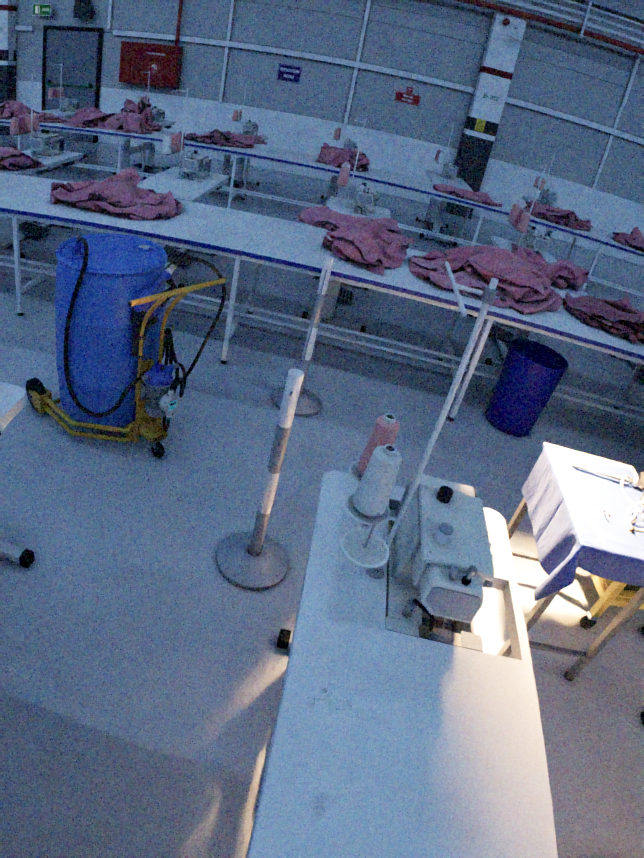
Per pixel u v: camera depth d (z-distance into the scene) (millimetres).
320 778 871
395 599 1228
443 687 1042
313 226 3786
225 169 7332
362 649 1103
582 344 2885
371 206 4292
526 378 3089
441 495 1224
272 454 1905
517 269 3104
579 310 3135
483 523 1187
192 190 4220
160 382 2439
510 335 4566
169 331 2463
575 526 1596
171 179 4476
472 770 898
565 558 1623
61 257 2291
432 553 1093
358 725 961
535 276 3150
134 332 2362
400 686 1038
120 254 2372
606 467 1897
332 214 3959
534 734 963
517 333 3908
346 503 1191
